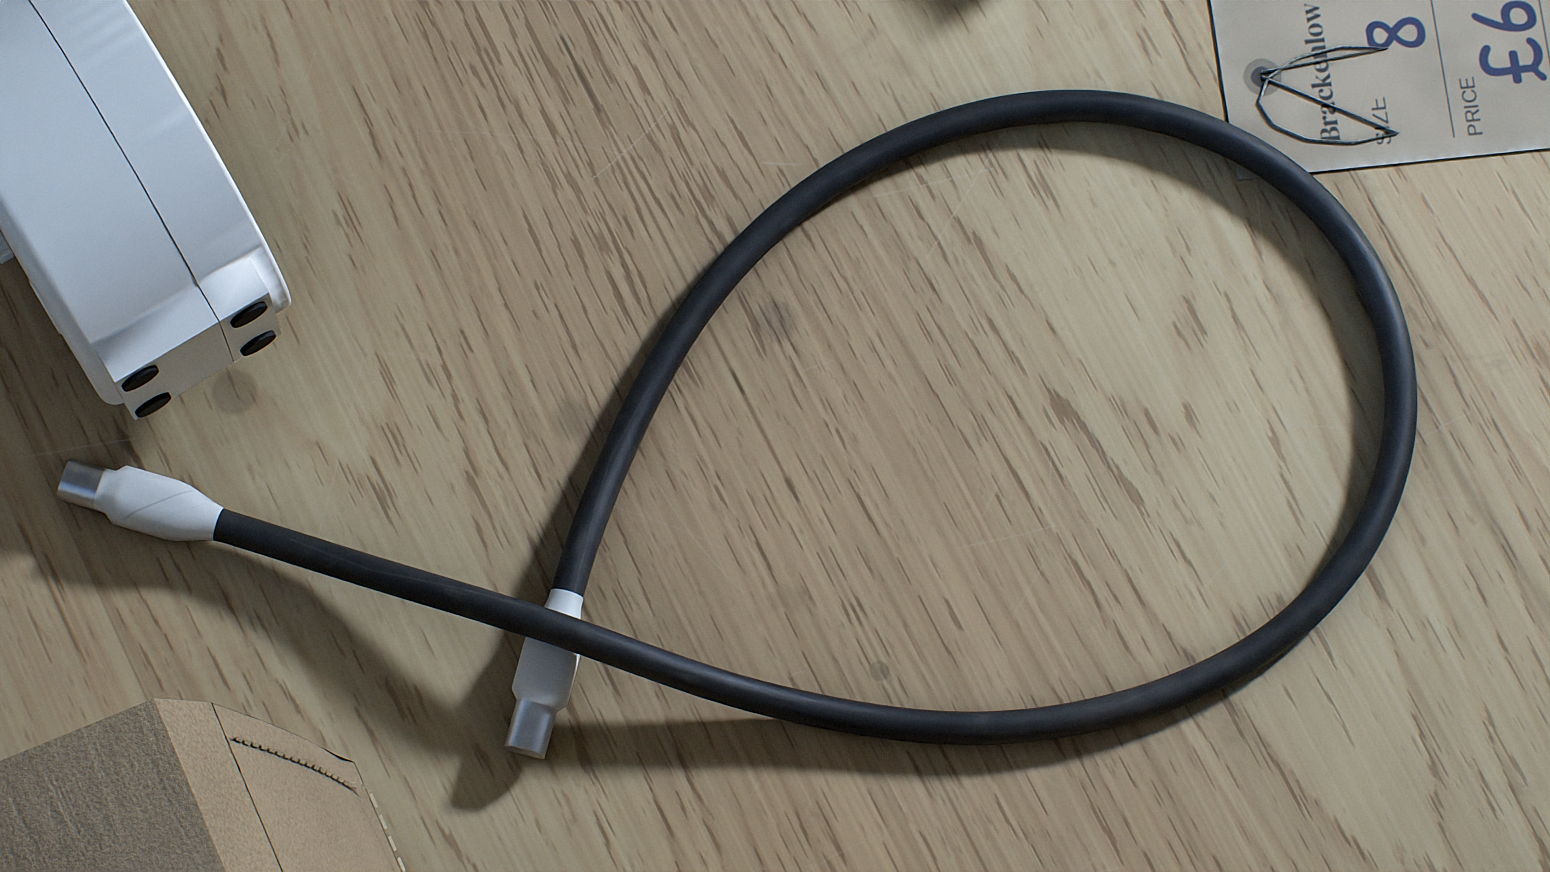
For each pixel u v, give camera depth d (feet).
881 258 2.825
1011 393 2.798
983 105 2.833
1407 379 2.775
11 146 2.555
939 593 2.759
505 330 2.812
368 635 2.752
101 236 2.566
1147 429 2.791
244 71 2.865
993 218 2.833
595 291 2.819
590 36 2.872
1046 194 2.838
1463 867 2.706
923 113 2.855
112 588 2.762
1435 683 2.741
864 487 2.780
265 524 2.744
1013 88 2.860
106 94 2.564
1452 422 2.792
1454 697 2.738
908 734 2.712
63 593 2.761
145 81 2.567
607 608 2.757
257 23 2.875
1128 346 2.807
